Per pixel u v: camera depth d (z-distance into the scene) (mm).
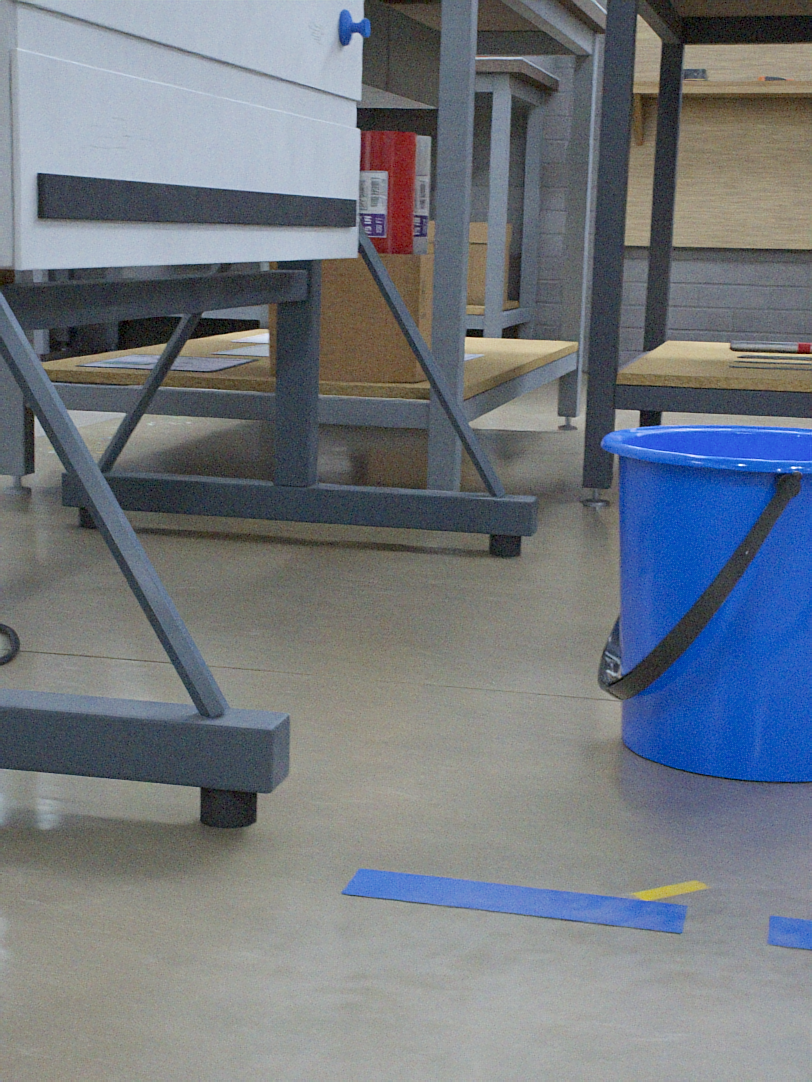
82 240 1536
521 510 2483
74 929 1157
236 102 1901
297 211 2119
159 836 1332
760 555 1462
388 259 2834
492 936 1162
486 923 1183
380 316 2852
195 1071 971
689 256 5679
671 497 1489
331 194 2279
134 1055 988
